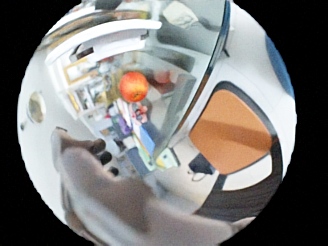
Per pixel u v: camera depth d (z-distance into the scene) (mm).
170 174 2696
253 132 180
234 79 459
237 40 238
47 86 741
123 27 56
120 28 55
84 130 3177
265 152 121
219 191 271
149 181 6291
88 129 3839
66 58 1667
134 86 149
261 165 304
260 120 154
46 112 749
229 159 304
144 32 93
